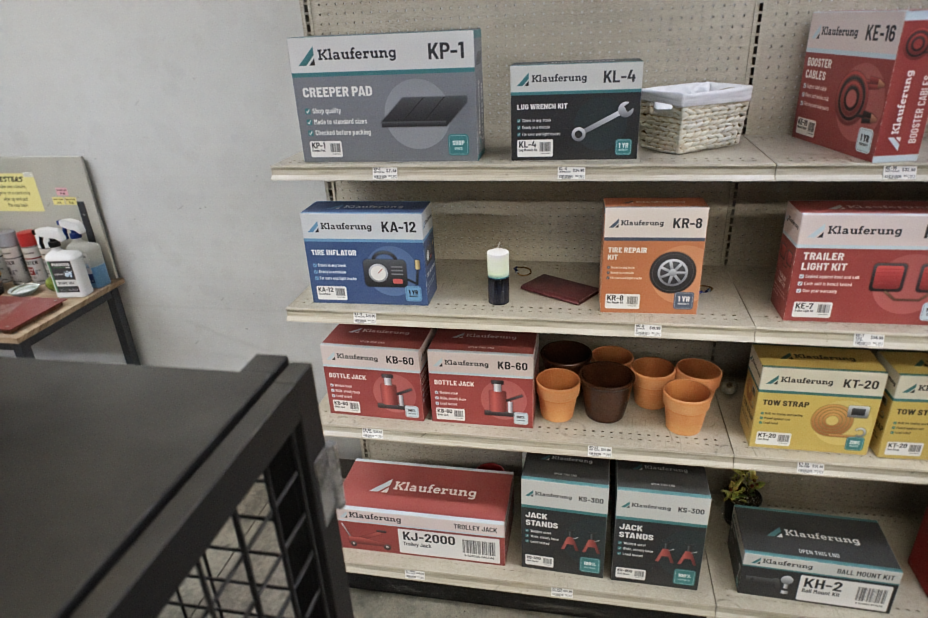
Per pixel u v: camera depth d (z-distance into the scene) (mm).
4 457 350
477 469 2154
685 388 1817
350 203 1725
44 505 313
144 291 2425
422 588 2055
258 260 2272
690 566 1836
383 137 1584
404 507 2002
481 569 1978
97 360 2620
